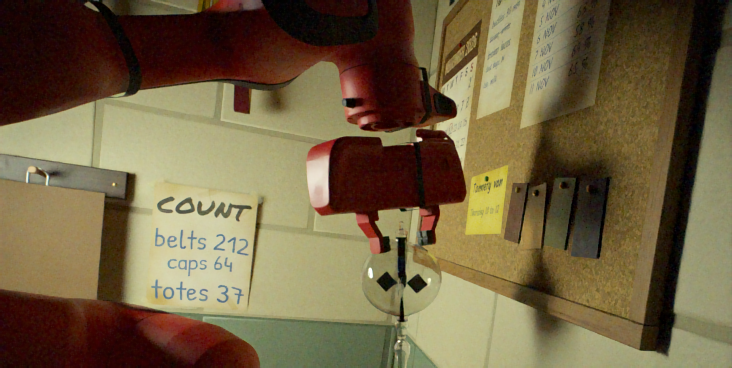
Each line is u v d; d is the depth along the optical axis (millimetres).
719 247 377
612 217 482
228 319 1225
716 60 398
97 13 421
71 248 1051
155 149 1130
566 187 563
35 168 997
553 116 614
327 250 1291
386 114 534
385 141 1311
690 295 399
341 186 496
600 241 497
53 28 327
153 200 1133
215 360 520
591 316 488
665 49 434
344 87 534
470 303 867
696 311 391
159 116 1126
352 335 1339
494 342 756
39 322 437
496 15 842
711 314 377
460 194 629
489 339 778
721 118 388
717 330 374
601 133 514
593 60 540
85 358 520
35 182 1045
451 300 967
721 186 381
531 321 651
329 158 484
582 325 501
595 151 521
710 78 402
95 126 1087
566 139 581
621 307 456
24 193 1013
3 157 1022
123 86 432
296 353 1292
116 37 418
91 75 361
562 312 539
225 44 508
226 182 1189
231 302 1222
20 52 315
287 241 1254
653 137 438
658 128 424
